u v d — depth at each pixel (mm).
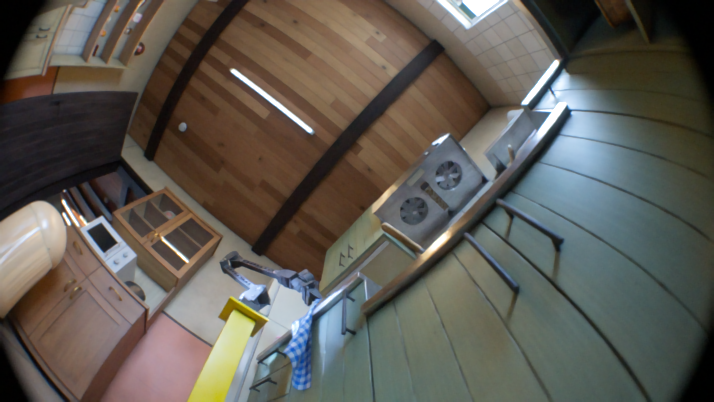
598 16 239
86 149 1011
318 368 515
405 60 1824
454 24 1261
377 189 2333
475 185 1409
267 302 900
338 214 2433
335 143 2074
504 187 405
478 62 1503
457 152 1323
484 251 320
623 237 144
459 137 2122
